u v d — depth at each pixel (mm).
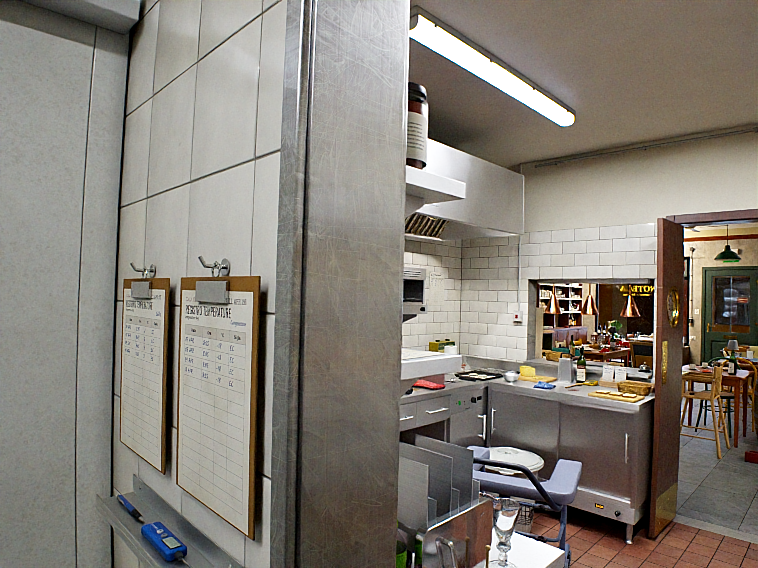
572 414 3259
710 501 3606
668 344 3116
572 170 3913
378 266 622
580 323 11953
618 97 2754
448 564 950
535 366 4050
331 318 569
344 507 582
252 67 653
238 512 602
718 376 4826
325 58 562
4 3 868
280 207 559
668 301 3100
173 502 788
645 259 3497
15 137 889
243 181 656
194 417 698
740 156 3083
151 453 815
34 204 914
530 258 4156
